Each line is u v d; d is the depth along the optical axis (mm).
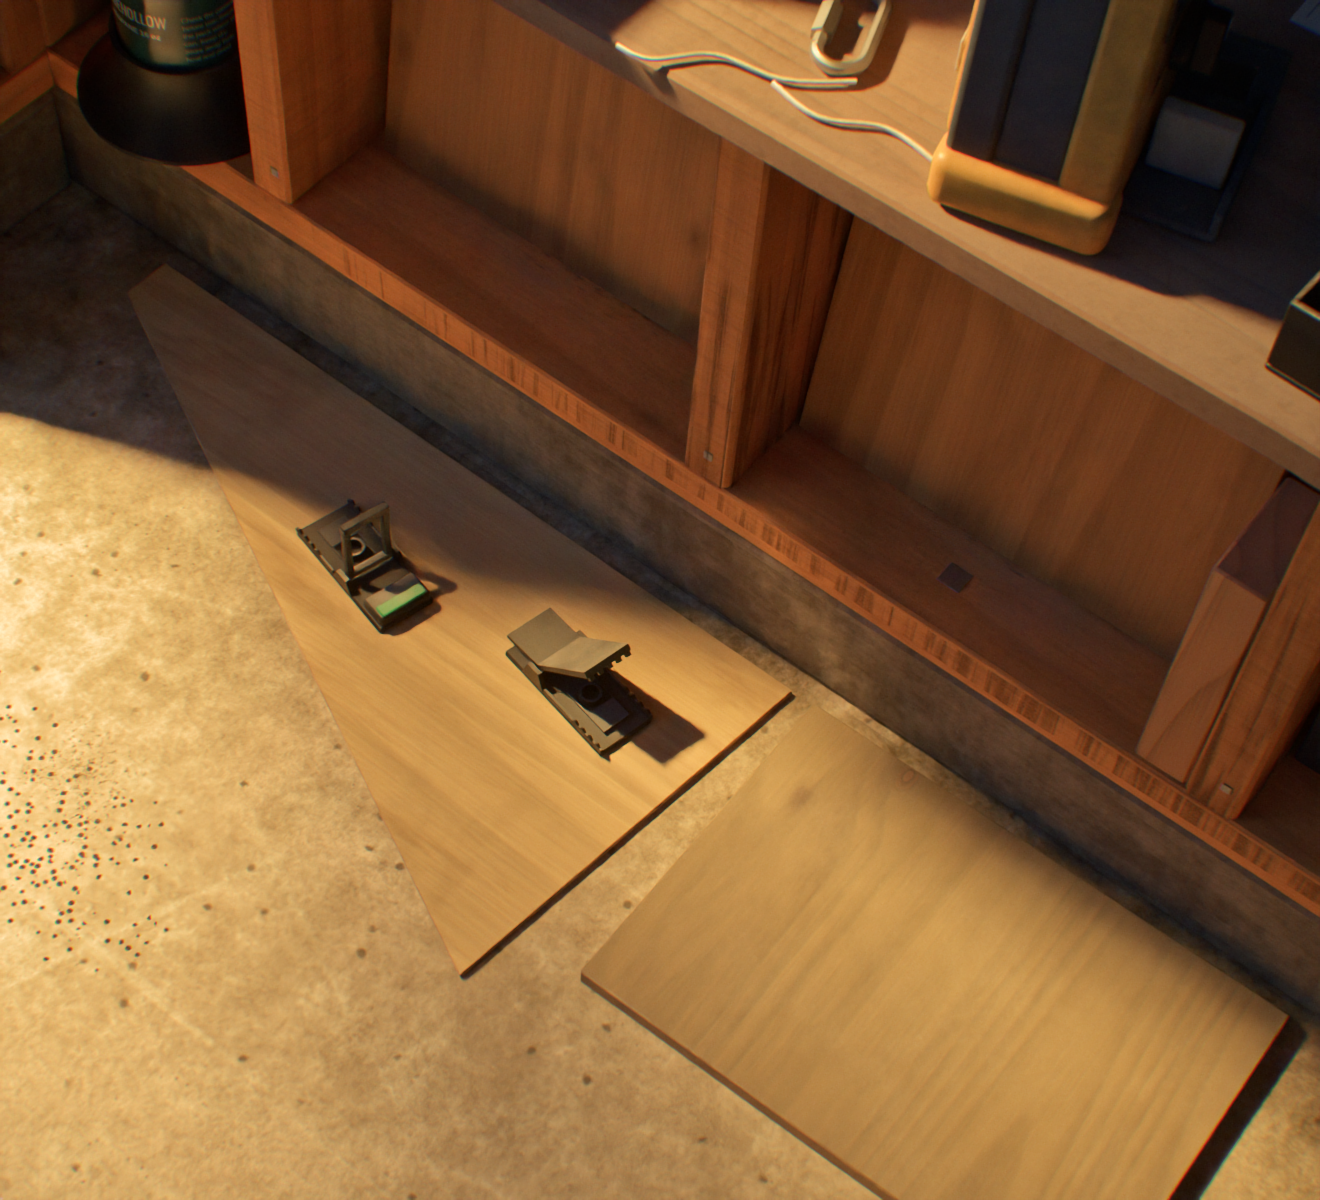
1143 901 1664
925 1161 1532
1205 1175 1554
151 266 1938
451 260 1766
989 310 1522
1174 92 991
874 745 1705
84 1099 1539
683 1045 1568
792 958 1607
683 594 1787
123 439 1838
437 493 1820
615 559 1802
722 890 1633
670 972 1596
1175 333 927
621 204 1690
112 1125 1530
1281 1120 1578
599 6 1015
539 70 1663
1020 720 1617
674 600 1784
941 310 1547
